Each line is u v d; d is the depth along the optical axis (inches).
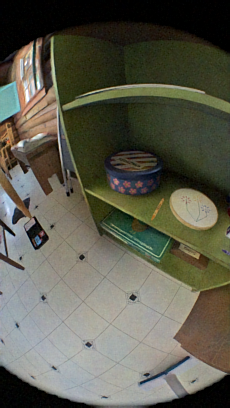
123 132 16.51
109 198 14.20
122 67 7.86
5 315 11.55
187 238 10.17
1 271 19.49
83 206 32.94
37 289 18.28
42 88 15.84
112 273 21.16
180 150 14.40
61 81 5.36
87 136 12.13
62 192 38.05
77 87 7.03
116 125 14.59
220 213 11.64
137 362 8.83
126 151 15.99
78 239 26.31
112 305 17.16
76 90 7.24
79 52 3.15
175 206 12.31
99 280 20.33
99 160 15.81
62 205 33.90
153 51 4.02
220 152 10.51
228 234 9.25
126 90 4.34
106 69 7.04
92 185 16.14
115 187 14.26
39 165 30.29
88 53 3.78
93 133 12.53
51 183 42.81
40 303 16.32
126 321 15.05
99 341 12.34
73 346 11.01
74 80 6.14
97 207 20.61
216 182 13.55
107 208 23.40
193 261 17.17
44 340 10.58
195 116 9.54
